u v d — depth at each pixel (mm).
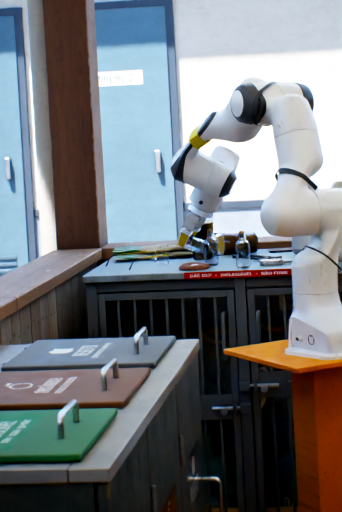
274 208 3278
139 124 9002
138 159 9015
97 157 4388
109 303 4081
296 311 3334
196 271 3784
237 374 3801
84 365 2755
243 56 8932
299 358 3258
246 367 3795
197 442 2975
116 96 9010
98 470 2011
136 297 3825
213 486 3943
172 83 8970
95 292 3836
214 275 3771
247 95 3434
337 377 3336
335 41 8853
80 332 4072
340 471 3345
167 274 3788
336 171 8898
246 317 3787
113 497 2050
